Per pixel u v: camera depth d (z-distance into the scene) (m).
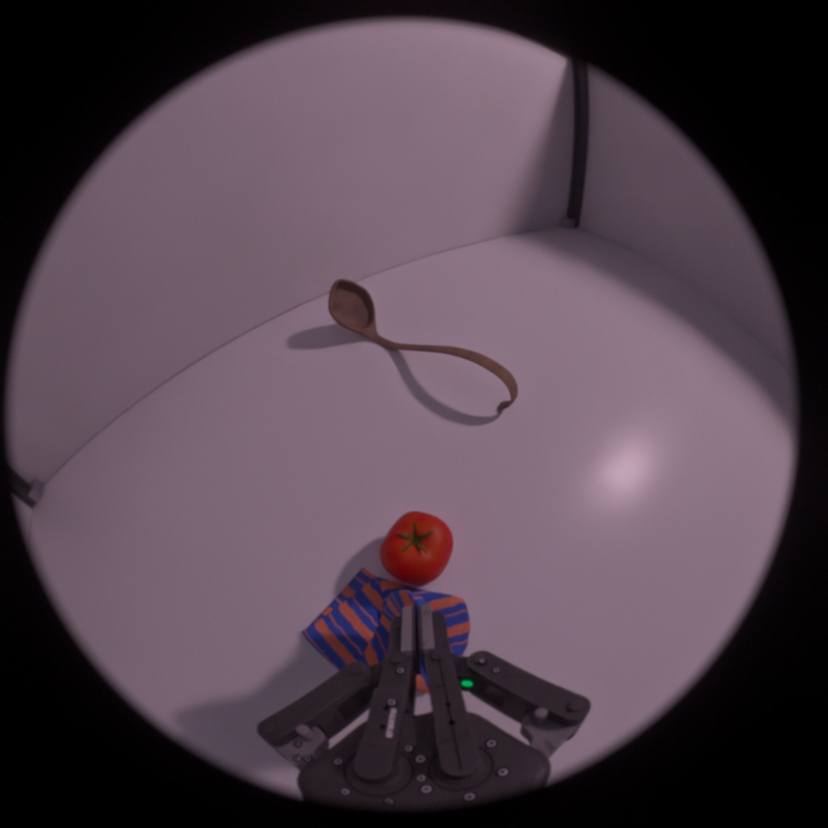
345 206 0.476
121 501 0.310
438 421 0.353
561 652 0.181
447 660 0.099
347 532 0.279
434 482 0.306
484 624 0.212
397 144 0.427
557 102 0.457
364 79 0.293
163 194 0.273
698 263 0.513
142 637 0.190
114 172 0.186
